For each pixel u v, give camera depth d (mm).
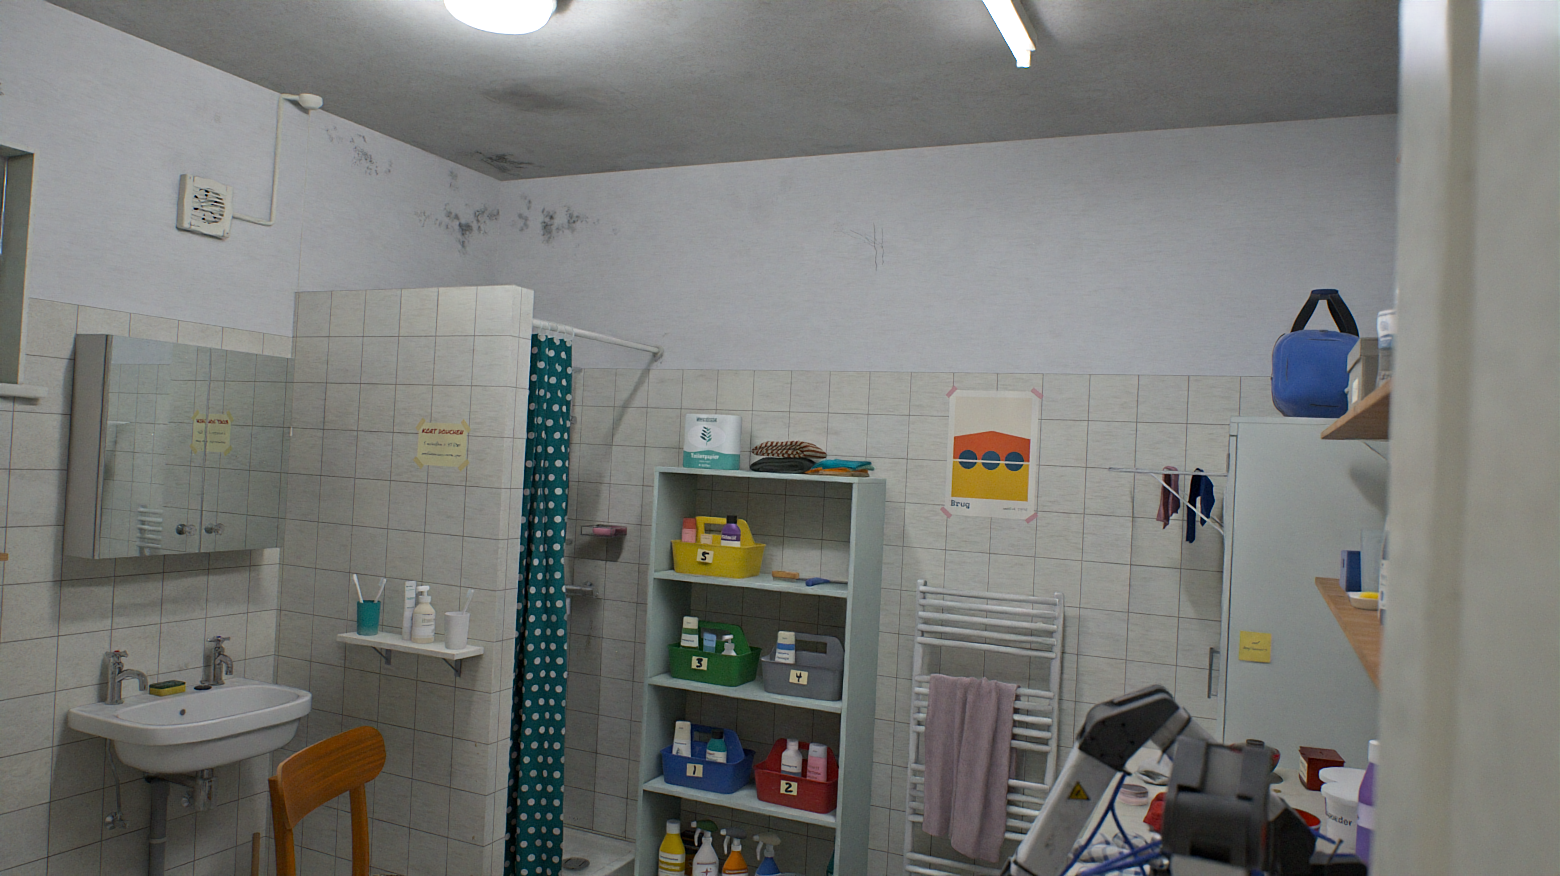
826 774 3503
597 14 2671
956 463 3564
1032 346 3477
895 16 2597
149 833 3069
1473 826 479
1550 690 396
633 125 3572
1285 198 3180
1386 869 615
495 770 3115
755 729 3831
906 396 3647
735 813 3850
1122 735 1368
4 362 2724
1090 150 3424
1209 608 3223
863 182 3744
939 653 3563
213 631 3249
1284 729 2694
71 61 2785
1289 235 3171
